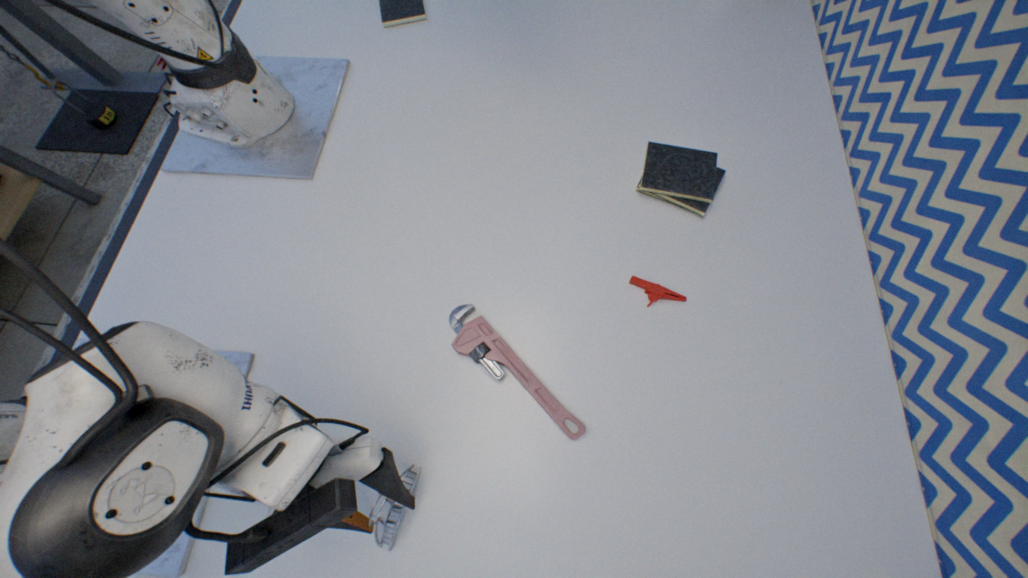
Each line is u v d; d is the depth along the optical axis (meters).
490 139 0.725
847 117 0.689
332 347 0.600
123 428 0.250
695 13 0.819
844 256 0.621
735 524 0.501
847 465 0.520
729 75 0.758
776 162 0.686
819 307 0.594
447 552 0.502
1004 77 0.445
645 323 0.595
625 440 0.540
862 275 0.609
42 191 1.845
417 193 0.690
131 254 0.668
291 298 0.630
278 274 0.645
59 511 0.213
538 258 0.639
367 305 0.621
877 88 0.626
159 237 0.678
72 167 1.888
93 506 0.222
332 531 0.514
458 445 0.545
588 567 0.491
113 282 0.651
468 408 0.562
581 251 0.640
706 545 0.494
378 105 0.763
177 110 0.711
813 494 0.510
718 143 0.704
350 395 0.574
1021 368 0.410
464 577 0.492
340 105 0.766
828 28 0.756
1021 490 0.403
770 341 0.579
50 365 0.255
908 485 0.509
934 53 0.532
